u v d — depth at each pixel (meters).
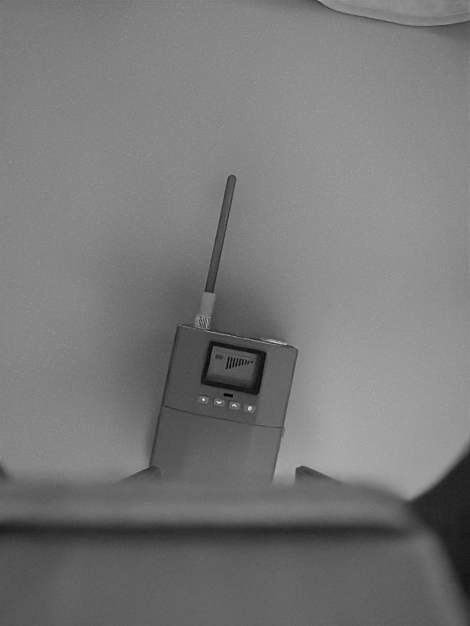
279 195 0.194
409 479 0.203
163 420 0.177
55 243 0.190
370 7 0.190
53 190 0.188
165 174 0.191
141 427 0.195
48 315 0.191
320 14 0.191
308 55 0.191
